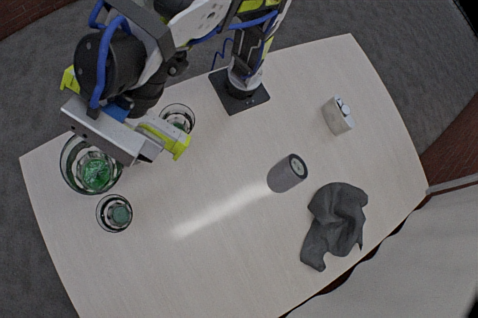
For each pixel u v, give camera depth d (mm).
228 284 699
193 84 808
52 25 1619
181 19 202
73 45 1596
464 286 292
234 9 259
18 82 1506
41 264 1303
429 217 668
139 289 674
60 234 680
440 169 1104
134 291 671
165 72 273
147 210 720
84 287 657
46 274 1295
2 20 1389
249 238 731
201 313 675
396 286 504
